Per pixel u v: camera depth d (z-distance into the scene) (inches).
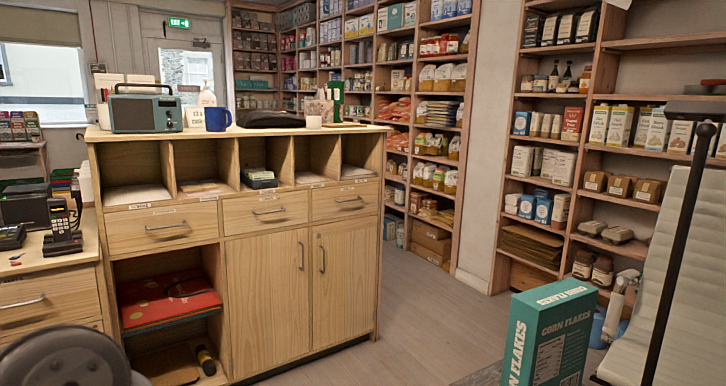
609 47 78.47
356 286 80.79
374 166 79.06
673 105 26.93
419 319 97.12
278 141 70.89
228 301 65.97
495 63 99.73
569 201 89.03
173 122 56.45
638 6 79.94
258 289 68.51
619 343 54.09
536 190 99.33
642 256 76.13
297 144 80.70
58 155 177.48
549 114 90.15
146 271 73.42
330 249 75.18
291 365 78.00
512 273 111.18
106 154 62.76
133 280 72.51
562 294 30.99
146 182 66.80
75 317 48.79
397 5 128.28
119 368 11.23
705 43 69.84
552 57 96.16
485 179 106.45
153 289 69.02
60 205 48.00
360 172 78.02
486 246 108.72
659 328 29.21
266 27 208.65
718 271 54.07
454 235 117.90
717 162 65.19
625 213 86.25
